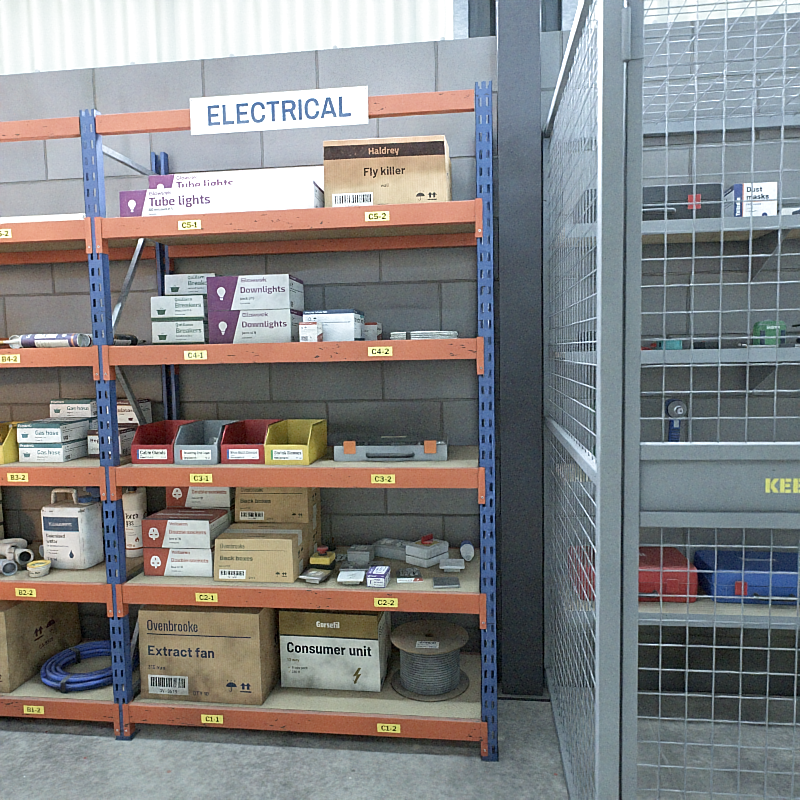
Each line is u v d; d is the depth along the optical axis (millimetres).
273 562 2219
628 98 1207
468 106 1955
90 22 2853
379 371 2562
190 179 2351
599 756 1307
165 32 2783
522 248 2360
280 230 2065
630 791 1315
